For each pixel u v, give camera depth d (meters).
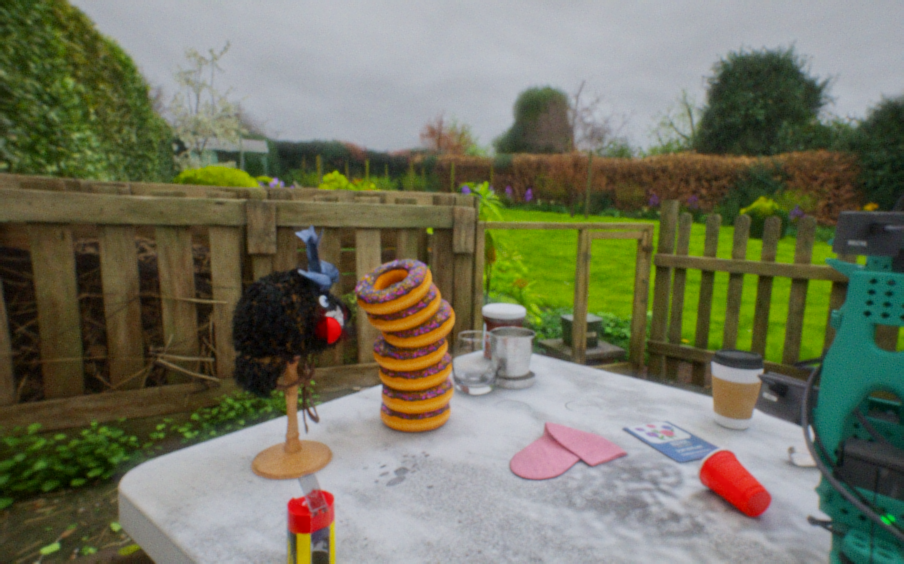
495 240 2.892
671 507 0.596
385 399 0.755
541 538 0.535
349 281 3.294
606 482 0.641
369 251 2.497
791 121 23.059
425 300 0.712
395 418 0.756
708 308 3.057
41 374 2.122
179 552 0.527
